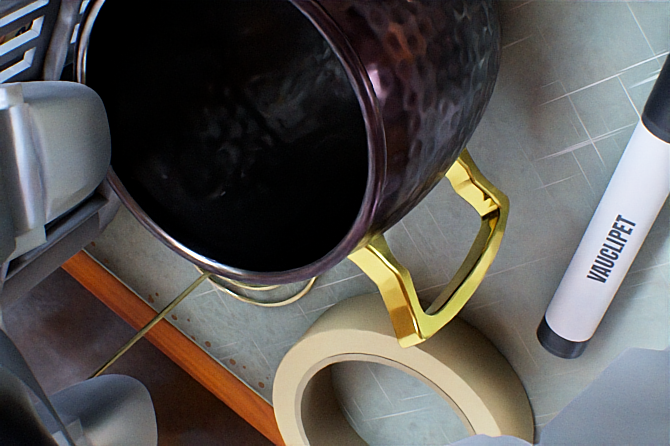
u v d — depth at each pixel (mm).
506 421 364
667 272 328
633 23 296
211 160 309
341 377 420
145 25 291
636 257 331
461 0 255
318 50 339
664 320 337
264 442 505
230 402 460
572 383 366
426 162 249
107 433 187
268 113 328
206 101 316
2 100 163
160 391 500
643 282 334
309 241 290
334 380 422
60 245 390
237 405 458
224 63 322
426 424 409
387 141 234
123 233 441
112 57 280
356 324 372
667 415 96
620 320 345
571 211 335
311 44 339
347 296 398
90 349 498
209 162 308
